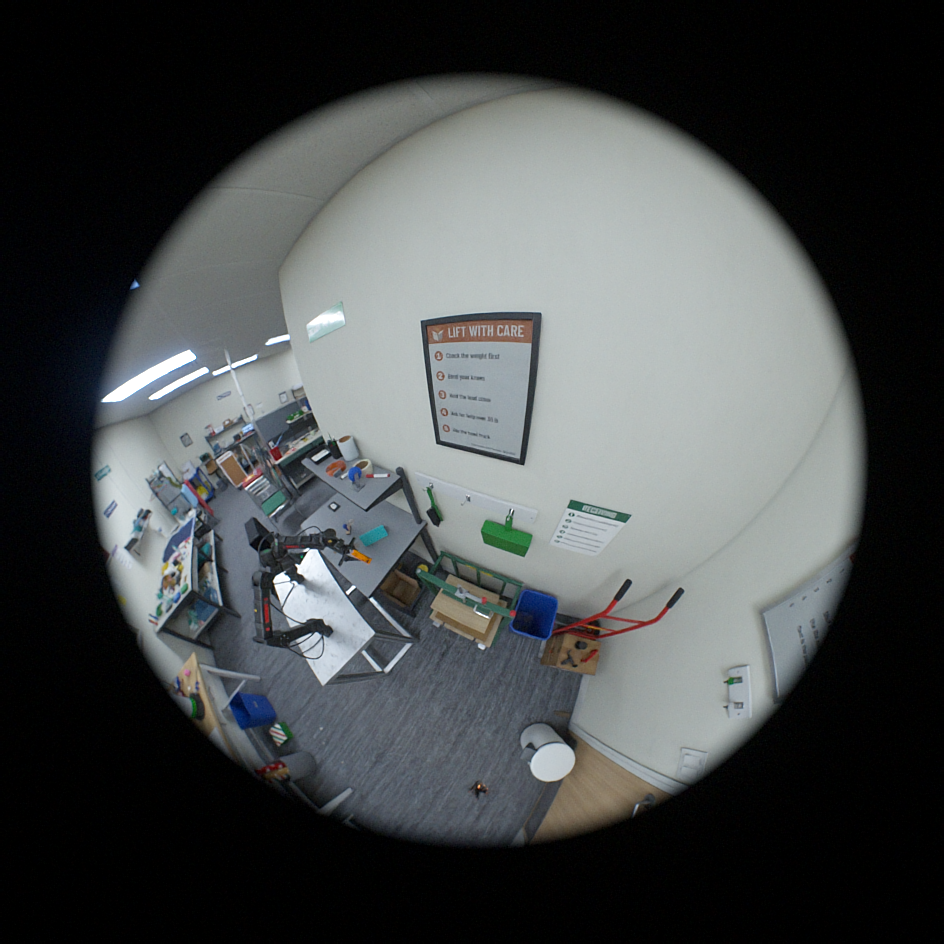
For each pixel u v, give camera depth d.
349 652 0.519
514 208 0.204
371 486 0.826
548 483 0.606
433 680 0.879
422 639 1.154
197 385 1.465
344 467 0.929
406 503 1.174
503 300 0.357
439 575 1.664
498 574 1.240
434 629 1.235
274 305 0.890
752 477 0.233
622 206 0.120
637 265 0.191
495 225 0.244
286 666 0.628
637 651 0.549
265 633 0.256
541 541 0.802
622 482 0.481
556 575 0.935
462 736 0.516
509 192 0.178
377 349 0.582
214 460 2.032
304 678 0.616
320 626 0.518
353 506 1.258
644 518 0.503
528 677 0.891
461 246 0.299
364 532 1.081
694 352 0.224
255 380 2.950
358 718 0.502
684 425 0.314
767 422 0.160
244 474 2.452
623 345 0.304
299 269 0.453
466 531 1.033
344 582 1.482
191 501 0.972
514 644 1.128
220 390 2.091
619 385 0.356
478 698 0.774
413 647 1.088
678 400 0.297
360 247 0.349
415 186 0.193
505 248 0.276
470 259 0.316
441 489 0.860
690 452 0.333
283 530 1.860
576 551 0.736
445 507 0.975
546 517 0.700
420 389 0.610
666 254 0.144
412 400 0.653
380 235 0.313
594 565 0.750
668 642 0.406
